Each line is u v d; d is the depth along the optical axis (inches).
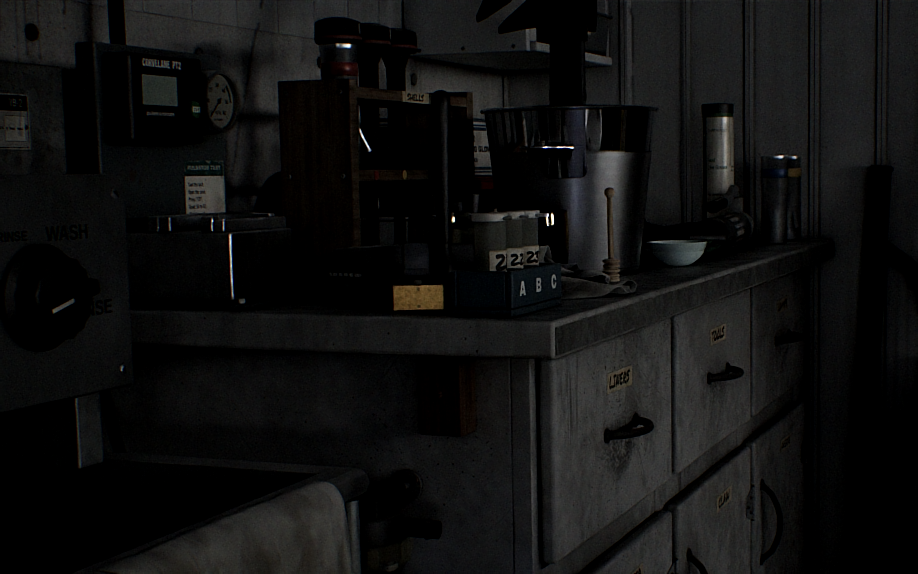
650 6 105.08
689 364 70.19
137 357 58.29
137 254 56.44
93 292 41.60
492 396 52.99
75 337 42.96
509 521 53.29
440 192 61.12
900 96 99.60
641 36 105.56
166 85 57.51
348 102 64.57
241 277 55.67
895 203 100.49
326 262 65.72
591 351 56.38
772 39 102.25
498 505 53.38
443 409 52.21
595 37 101.01
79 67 55.64
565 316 50.61
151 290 56.39
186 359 57.48
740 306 80.09
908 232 100.40
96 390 43.93
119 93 55.55
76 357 43.02
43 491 47.28
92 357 43.71
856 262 101.87
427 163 77.82
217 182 63.26
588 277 59.79
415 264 54.19
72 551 47.13
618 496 60.06
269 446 56.57
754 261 78.52
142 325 54.96
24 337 40.54
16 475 47.60
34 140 46.15
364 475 43.95
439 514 54.27
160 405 58.15
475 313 50.60
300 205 65.99
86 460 44.75
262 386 56.38
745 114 103.33
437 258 61.45
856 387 102.82
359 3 87.96
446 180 61.11
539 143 67.87
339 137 64.92
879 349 100.34
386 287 56.31
